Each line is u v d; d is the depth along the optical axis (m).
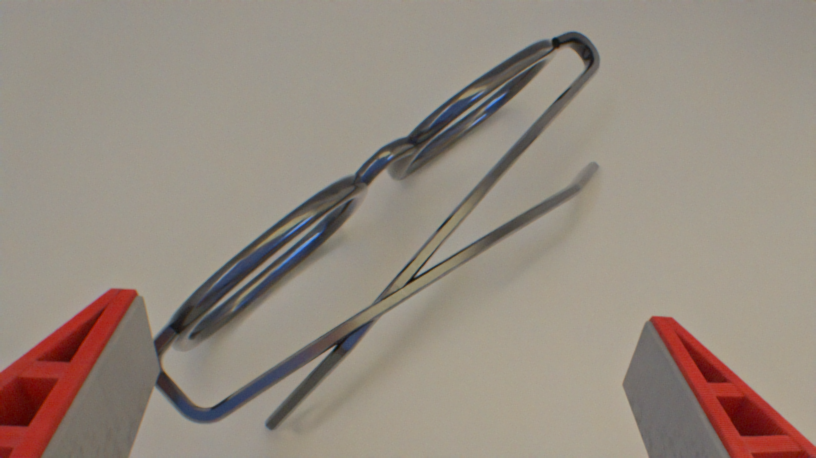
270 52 0.171
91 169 0.145
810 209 0.199
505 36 0.194
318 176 0.160
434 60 0.183
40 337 0.128
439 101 0.178
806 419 0.170
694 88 0.206
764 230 0.191
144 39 0.162
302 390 0.125
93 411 0.066
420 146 0.135
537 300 0.163
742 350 0.173
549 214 0.173
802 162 0.206
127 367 0.077
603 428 0.155
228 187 0.153
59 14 0.158
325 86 0.171
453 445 0.144
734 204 0.191
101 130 0.149
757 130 0.206
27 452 0.054
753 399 0.089
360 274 0.153
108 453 0.070
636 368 0.107
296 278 0.149
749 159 0.200
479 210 0.168
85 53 0.156
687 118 0.200
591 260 0.171
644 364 0.104
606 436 0.154
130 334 0.077
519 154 0.144
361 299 0.151
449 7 0.193
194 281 0.142
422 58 0.183
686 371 0.092
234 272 0.106
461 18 0.192
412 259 0.131
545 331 0.160
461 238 0.164
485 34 0.192
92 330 0.072
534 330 0.160
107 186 0.144
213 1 0.172
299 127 0.164
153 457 0.126
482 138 0.177
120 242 0.140
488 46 0.190
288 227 0.111
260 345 0.141
